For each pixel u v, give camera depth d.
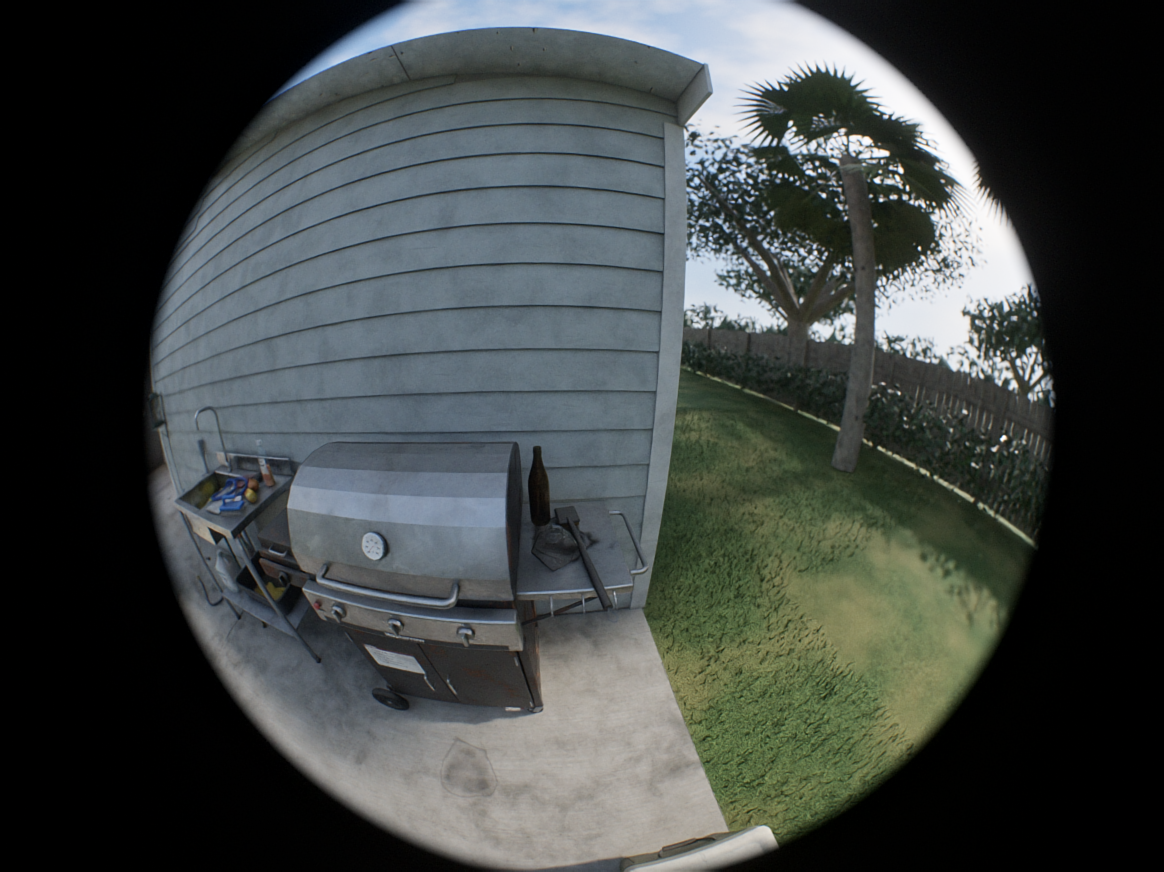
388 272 0.854
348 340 0.894
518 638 0.606
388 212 0.780
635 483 1.279
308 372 0.884
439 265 0.891
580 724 0.855
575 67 0.640
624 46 0.497
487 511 0.620
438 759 0.553
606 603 0.622
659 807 0.446
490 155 0.793
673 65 0.564
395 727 0.624
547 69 0.650
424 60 0.444
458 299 0.944
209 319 0.582
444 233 0.863
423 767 0.488
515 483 0.830
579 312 1.040
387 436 1.040
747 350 8.160
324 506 0.534
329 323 0.849
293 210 0.627
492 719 0.821
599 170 0.878
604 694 1.012
